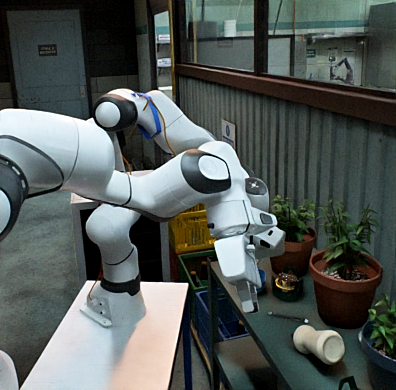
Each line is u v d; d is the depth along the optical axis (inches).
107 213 49.52
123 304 53.88
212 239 108.92
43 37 215.29
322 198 68.35
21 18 211.20
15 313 110.21
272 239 48.76
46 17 213.82
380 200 54.86
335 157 63.81
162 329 53.09
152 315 55.88
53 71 219.99
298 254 56.57
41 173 23.69
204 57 151.29
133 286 53.92
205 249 109.03
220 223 32.10
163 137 48.10
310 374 41.67
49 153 23.49
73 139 24.39
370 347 37.68
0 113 23.41
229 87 102.62
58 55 218.87
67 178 24.63
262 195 46.58
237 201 32.54
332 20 252.25
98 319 54.89
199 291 91.98
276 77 81.58
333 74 236.13
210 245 109.04
